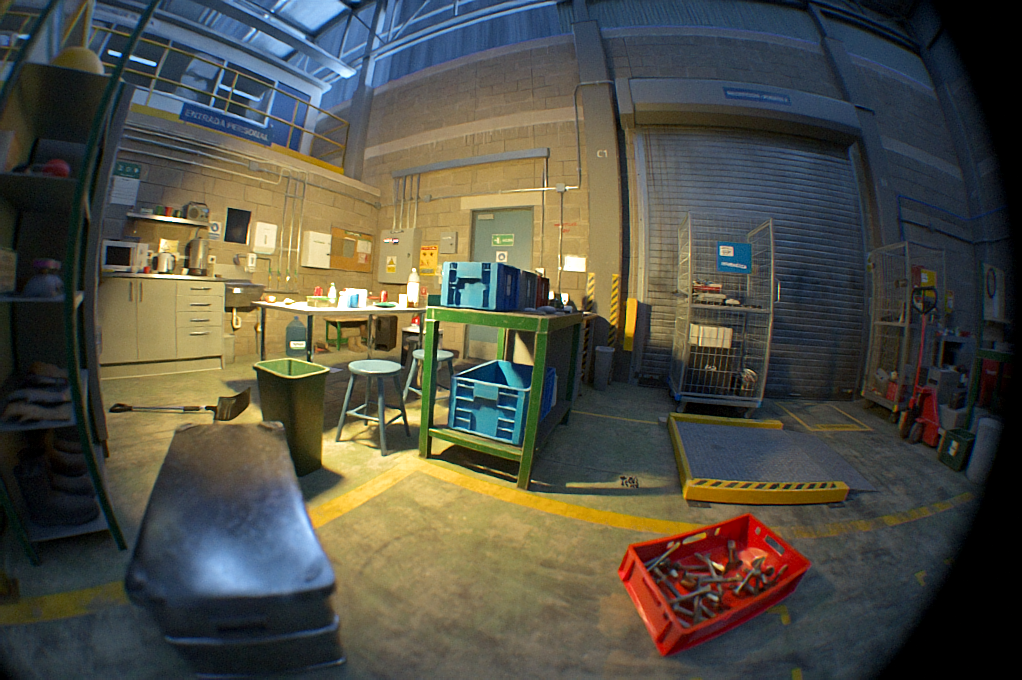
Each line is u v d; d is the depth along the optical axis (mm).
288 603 372
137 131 2052
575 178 3641
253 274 3532
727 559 629
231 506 570
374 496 1231
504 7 3867
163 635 242
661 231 3070
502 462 1611
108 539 506
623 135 3289
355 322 5059
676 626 385
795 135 1992
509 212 4214
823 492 638
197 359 2568
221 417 1697
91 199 828
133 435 1190
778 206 2264
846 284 1751
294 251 3988
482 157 4200
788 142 2071
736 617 358
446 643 534
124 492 764
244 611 338
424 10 4888
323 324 4522
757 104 2002
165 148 2375
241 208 3294
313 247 4087
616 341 3309
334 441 1711
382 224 5242
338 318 4436
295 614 390
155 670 197
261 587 370
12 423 303
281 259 3857
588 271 3402
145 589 248
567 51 3564
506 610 651
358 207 4906
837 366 1804
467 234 4428
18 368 543
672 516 983
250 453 833
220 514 529
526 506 1202
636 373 3168
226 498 593
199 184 2800
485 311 1471
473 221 4441
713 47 2444
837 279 1834
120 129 887
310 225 4186
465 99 4436
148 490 848
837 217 1779
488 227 4375
